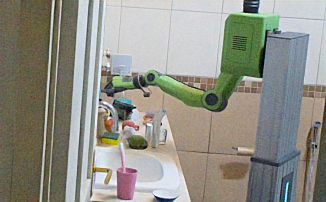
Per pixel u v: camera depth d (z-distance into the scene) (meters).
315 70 4.273
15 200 1.634
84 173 2.553
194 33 4.288
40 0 1.559
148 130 3.756
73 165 2.108
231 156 4.387
